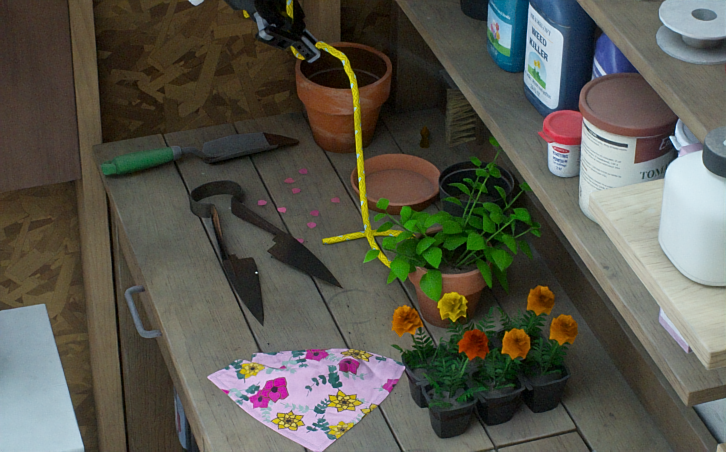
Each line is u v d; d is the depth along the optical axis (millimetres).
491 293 2689
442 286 2545
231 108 3174
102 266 3154
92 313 3218
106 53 3040
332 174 2922
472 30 2495
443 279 2537
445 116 2836
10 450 2600
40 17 2866
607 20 2007
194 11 3050
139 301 3107
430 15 2527
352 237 2775
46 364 2754
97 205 3085
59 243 3210
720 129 1446
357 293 2675
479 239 2516
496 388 2400
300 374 2483
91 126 3000
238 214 2817
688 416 2358
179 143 2988
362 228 2805
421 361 2471
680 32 1922
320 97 2890
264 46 3128
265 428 2437
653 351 1964
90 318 3256
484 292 2681
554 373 2454
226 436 2423
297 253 2716
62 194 3159
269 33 2558
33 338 2803
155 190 2880
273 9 2585
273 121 3045
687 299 1438
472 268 2585
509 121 2311
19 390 2705
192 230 2795
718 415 2323
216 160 2919
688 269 1450
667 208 1462
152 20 3034
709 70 1921
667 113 2067
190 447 3104
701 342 1398
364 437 2426
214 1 3052
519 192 2789
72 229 3203
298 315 2632
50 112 2962
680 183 1441
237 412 2462
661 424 2431
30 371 2741
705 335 1402
